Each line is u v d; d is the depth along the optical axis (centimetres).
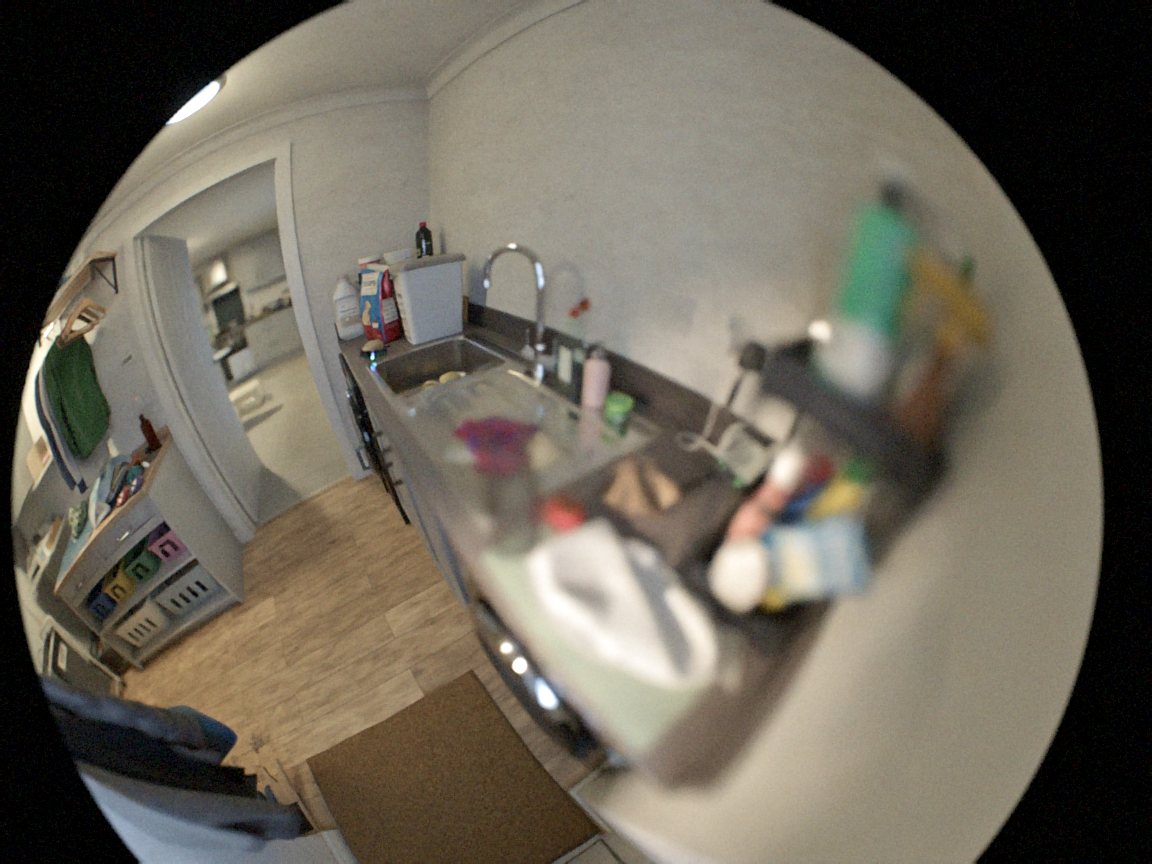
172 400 82.6
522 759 97.3
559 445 71.5
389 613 135.5
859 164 15.9
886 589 20.5
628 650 38.4
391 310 115.9
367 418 122.9
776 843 8.7
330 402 154.7
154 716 22.7
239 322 326.2
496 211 90.1
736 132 28.0
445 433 72.7
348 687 109.2
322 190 79.9
